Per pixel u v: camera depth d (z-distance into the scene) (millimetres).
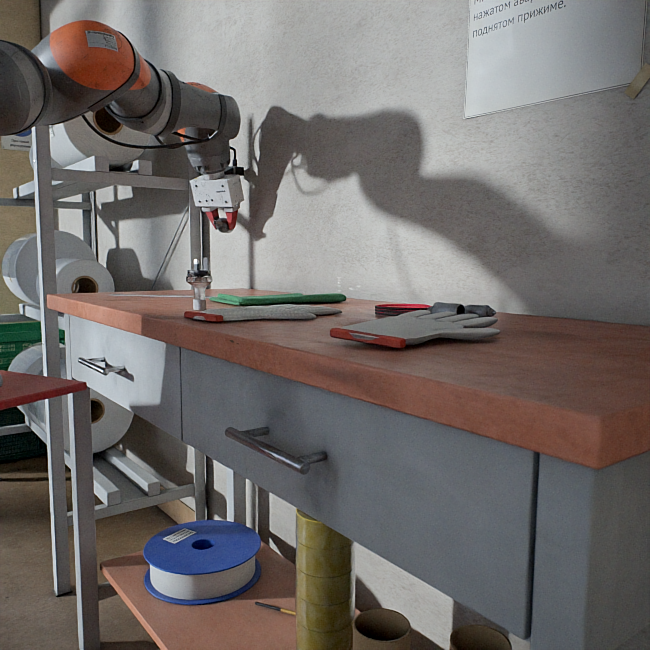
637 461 440
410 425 519
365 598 1362
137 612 1258
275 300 1105
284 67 1476
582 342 656
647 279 828
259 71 1565
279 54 1489
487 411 415
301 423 650
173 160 2018
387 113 1205
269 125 1545
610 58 847
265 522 1694
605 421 353
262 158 1582
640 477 445
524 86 957
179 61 1933
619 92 841
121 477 1999
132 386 1060
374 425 556
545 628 425
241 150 1664
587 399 394
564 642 414
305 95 1416
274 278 1574
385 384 495
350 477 589
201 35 1804
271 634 1184
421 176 1144
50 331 1632
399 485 535
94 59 1071
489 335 655
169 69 1996
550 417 377
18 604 1670
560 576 413
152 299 1239
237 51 1646
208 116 1385
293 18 1433
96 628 1467
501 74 989
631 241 842
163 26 2011
